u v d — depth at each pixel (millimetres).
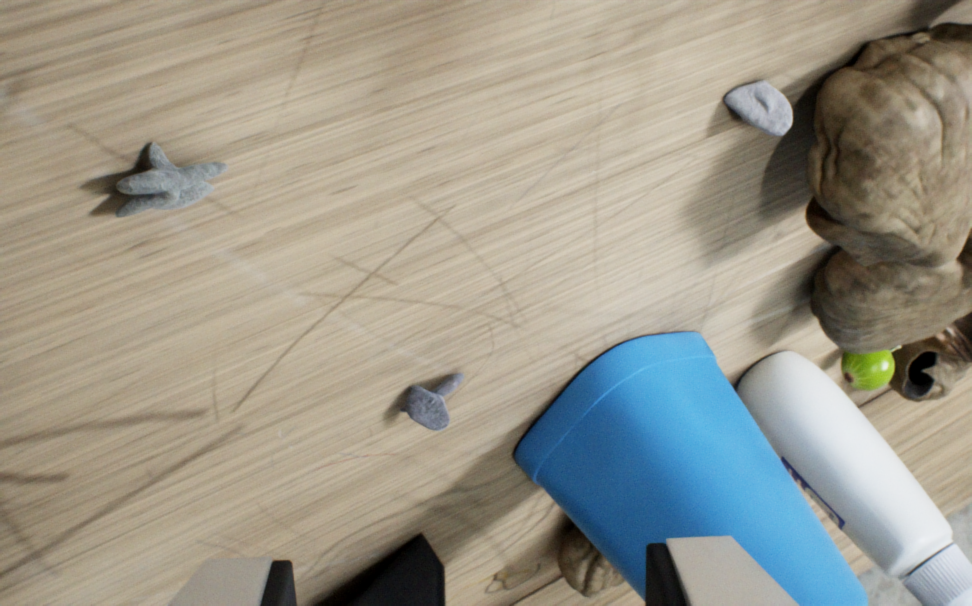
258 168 190
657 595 104
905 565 404
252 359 235
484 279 264
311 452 284
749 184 306
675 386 339
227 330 222
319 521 320
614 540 339
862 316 371
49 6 144
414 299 253
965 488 580
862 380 481
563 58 214
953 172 281
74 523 247
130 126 167
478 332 284
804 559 318
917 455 588
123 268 191
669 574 105
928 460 587
